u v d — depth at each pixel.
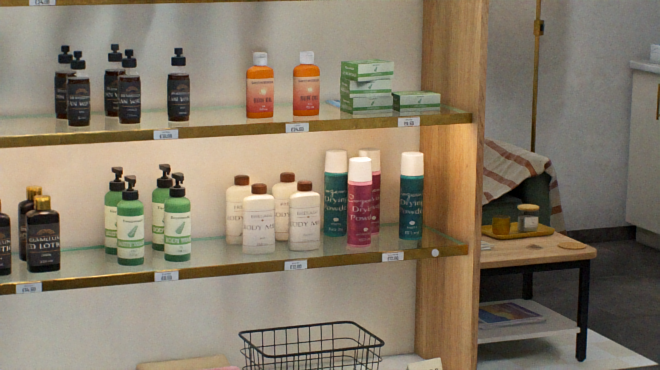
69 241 3.496
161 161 3.541
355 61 3.492
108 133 3.214
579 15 7.658
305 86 3.426
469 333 3.596
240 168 3.614
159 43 3.490
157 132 3.250
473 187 3.535
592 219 7.896
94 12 3.424
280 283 3.704
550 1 7.585
